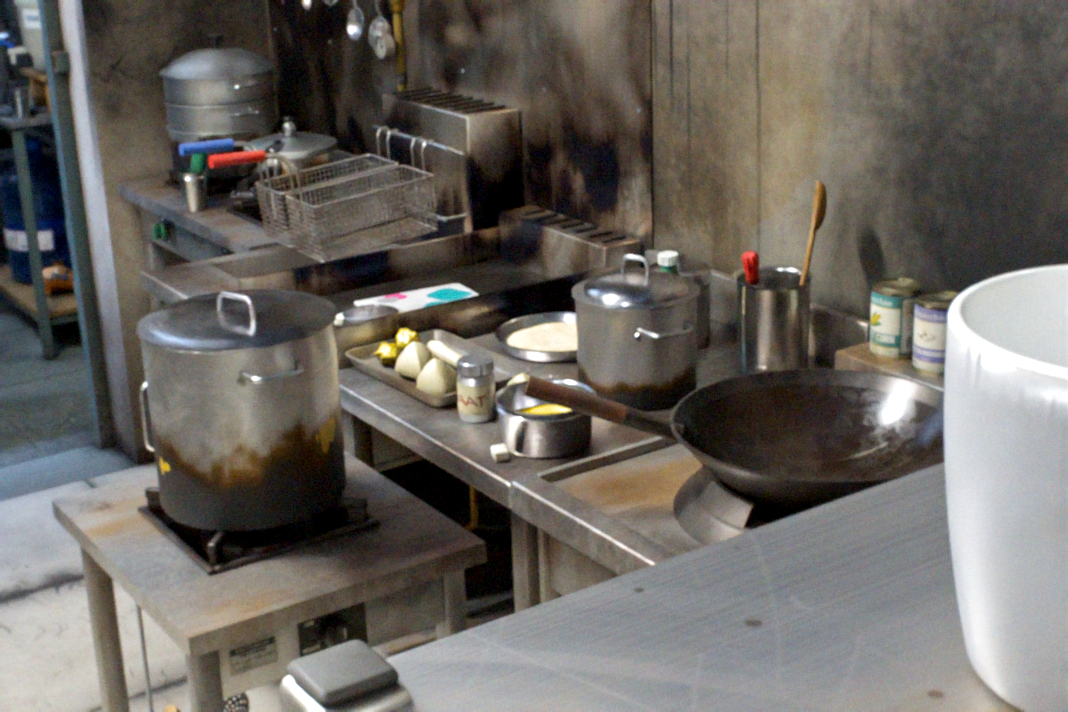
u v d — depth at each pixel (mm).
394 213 3466
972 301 360
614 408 2128
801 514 451
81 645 3516
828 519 448
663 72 2967
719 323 2934
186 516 2270
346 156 4049
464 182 3373
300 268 3139
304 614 2147
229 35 4296
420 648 388
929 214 2493
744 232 2871
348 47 3972
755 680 369
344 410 2765
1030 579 331
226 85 3926
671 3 2906
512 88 3395
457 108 3379
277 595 2158
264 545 2329
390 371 2744
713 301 2938
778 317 2576
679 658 379
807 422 2290
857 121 2580
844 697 360
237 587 2184
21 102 5088
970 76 2369
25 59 6231
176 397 2206
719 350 2793
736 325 2897
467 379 2488
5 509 4215
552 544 2304
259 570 2230
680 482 2268
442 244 3309
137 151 4235
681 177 2988
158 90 4225
